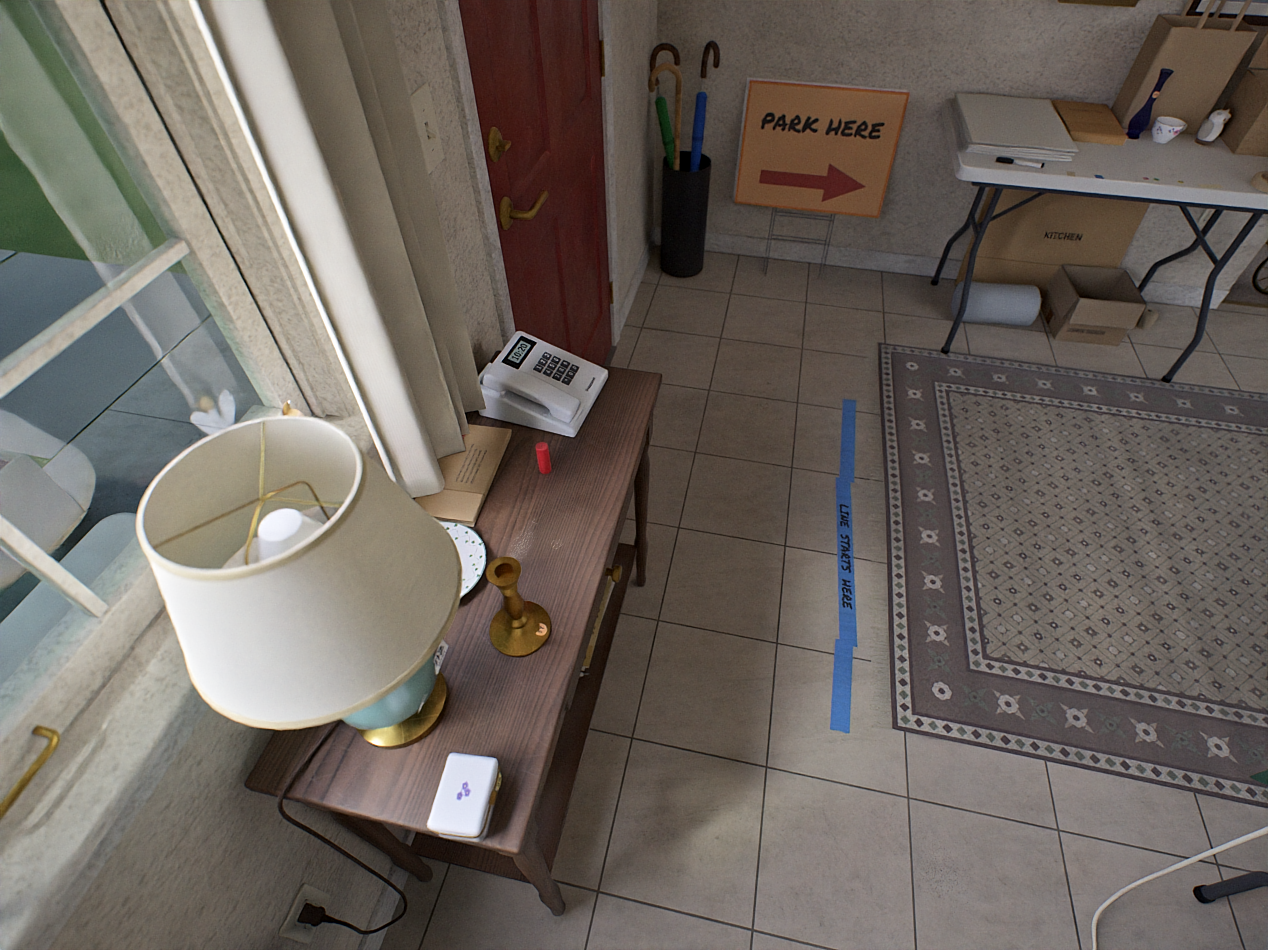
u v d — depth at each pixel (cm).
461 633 96.0
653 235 307.7
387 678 61.0
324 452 66.6
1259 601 187.2
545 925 135.5
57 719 64.1
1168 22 215.1
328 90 65.3
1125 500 211.6
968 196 272.3
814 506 209.8
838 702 167.2
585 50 175.4
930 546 199.0
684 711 165.4
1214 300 281.7
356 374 81.6
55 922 60.6
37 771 59.9
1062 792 153.4
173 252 69.1
